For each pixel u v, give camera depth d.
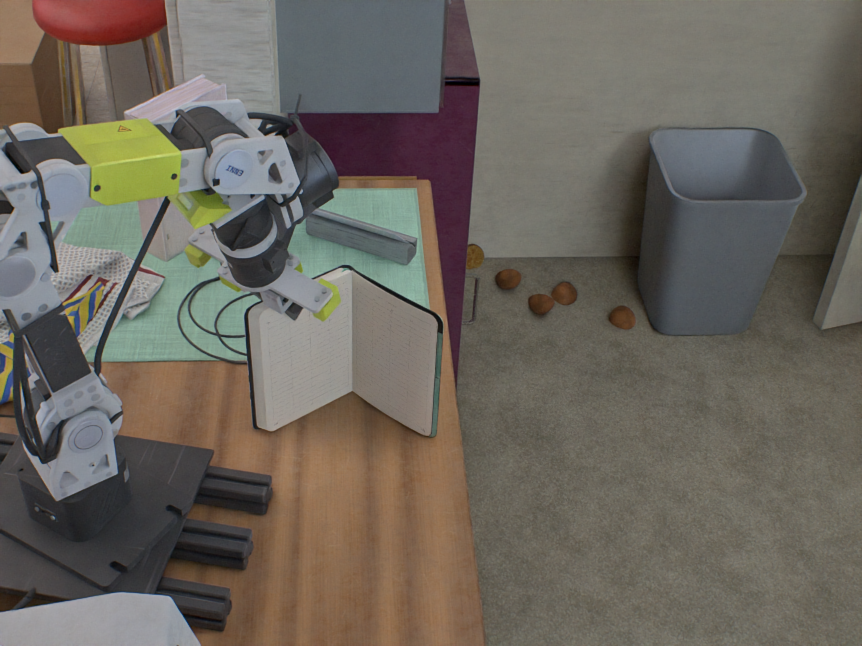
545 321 2.859
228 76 1.555
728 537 2.359
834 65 2.742
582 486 2.451
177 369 1.347
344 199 1.620
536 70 2.702
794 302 2.951
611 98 2.763
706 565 2.303
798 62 2.730
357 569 1.138
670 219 2.617
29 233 0.882
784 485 2.473
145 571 1.082
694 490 2.453
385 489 1.218
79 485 1.062
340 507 1.197
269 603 1.104
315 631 1.082
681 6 2.619
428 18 1.653
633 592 2.247
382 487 1.220
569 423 2.592
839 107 2.818
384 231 1.450
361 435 1.276
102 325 1.391
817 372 2.751
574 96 2.753
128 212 1.579
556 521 2.375
